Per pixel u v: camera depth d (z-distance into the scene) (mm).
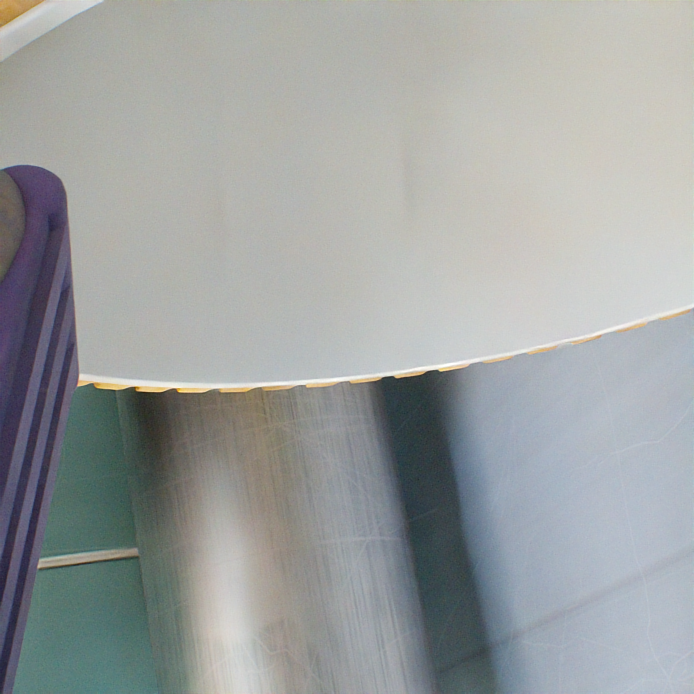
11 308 76
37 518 81
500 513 426
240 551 404
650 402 332
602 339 352
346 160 177
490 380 424
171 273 166
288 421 414
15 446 73
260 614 399
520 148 177
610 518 358
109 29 167
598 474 362
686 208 169
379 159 178
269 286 172
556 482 386
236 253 171
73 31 163
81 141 161
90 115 163
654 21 172
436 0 181
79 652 480
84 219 159
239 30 177
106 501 496
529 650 415
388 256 176
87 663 479
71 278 87
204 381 165
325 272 174
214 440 413
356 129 178
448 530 471
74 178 159
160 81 170
